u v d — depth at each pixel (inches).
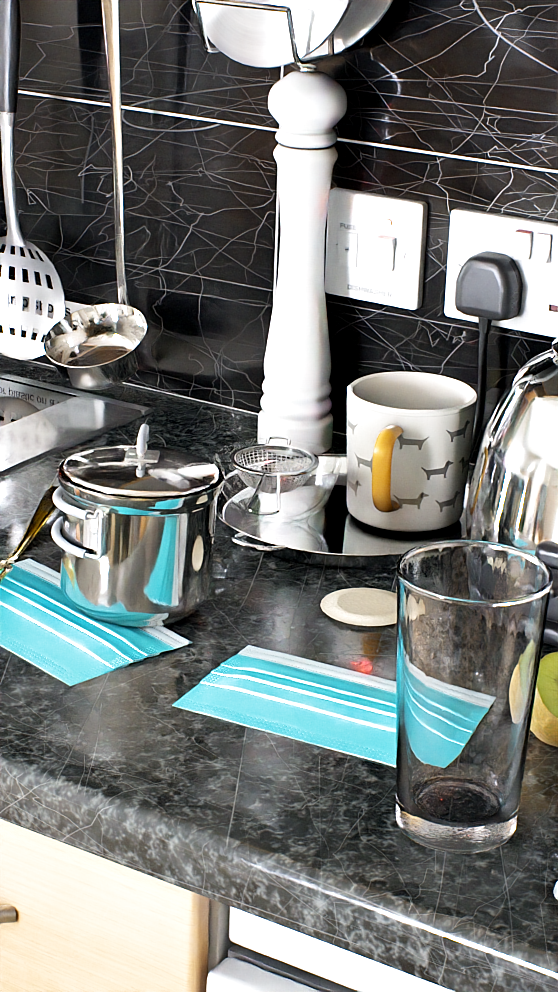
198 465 50.57
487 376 61.49
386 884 39.64
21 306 68.62
